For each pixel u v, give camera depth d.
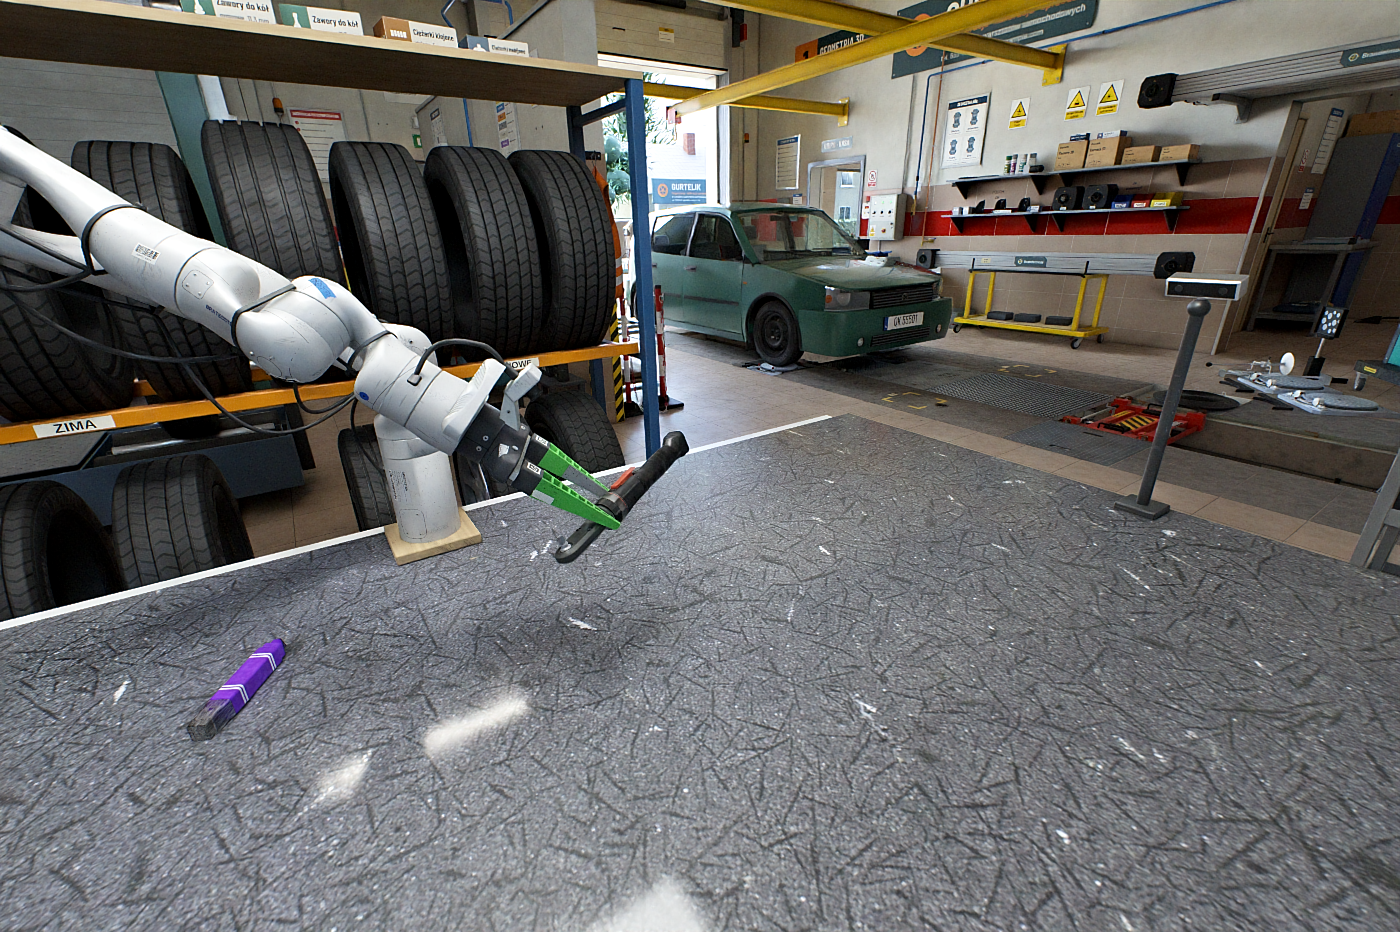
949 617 0.755
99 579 1.724
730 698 0.634
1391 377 4.069
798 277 5.133
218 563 1.414
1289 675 0.647
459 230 1.961
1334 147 6.596
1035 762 0.551
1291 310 6.431
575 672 0.678
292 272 1.281
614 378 4.006
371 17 6.758
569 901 0.447
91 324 1.548
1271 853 0.469
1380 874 0.453
